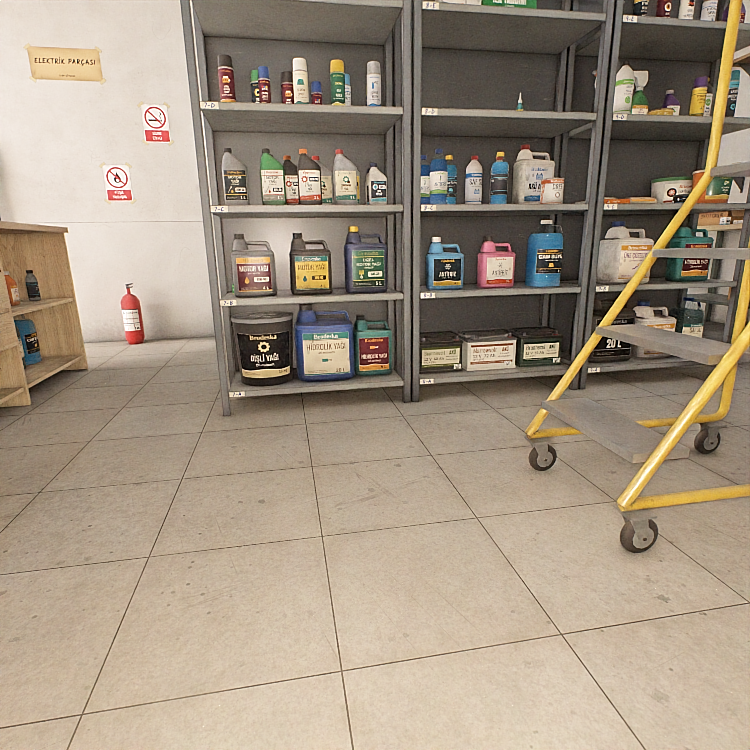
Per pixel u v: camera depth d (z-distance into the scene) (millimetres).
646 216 2874
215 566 1226
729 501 1484
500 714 827
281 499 1546
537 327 2778
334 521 1417
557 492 1556
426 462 1789
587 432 1379
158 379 3003
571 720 814
